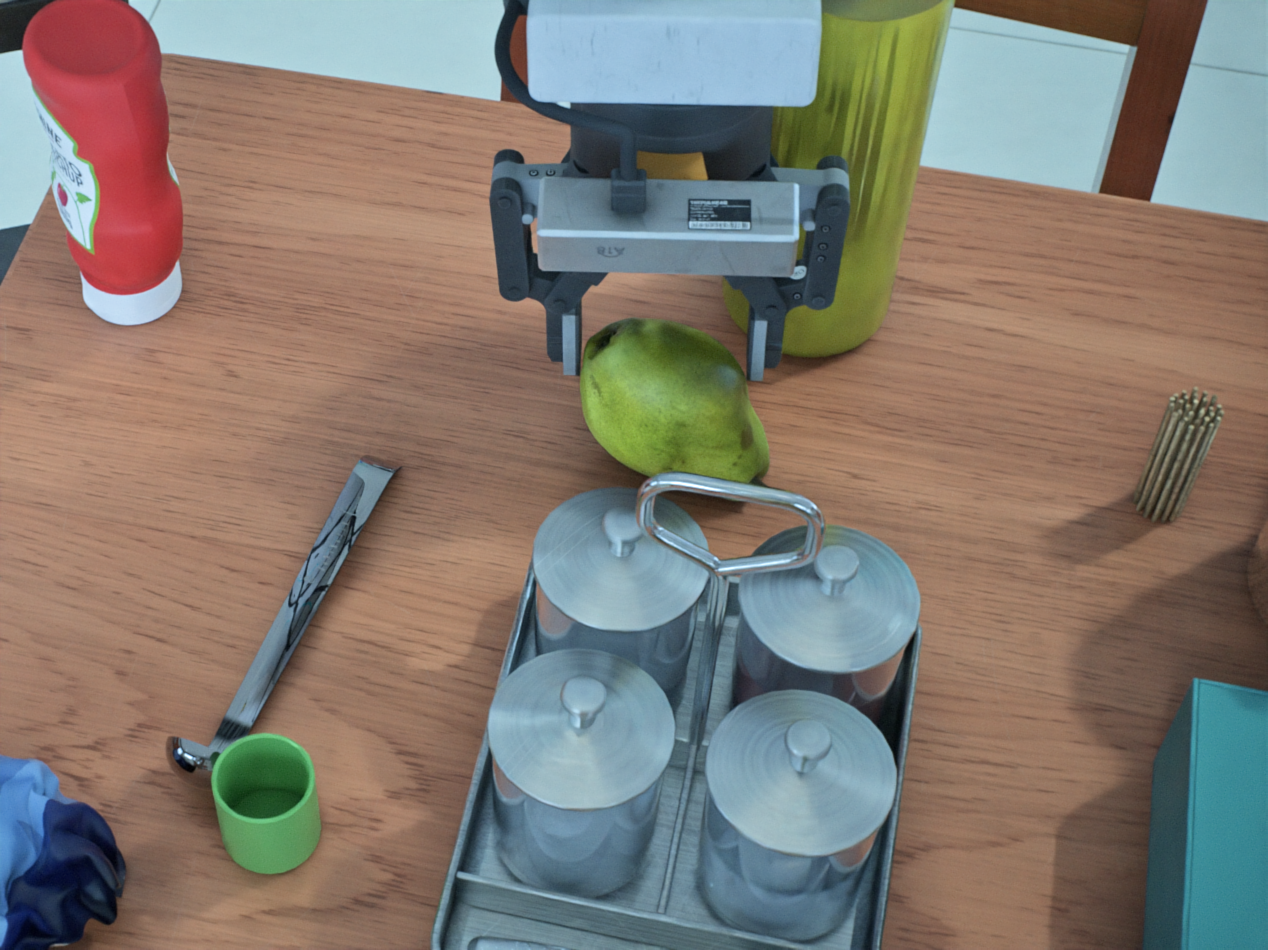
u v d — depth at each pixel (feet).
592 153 2.604
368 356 3.184
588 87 2.364
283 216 3.364
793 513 2.988
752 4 2.289
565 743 2.461
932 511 2.982
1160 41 4.068
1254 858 2.430
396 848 2.697
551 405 3.117
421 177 3.405
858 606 2.561
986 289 3.226
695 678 2.821
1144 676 2.811
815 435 3.069
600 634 2.866
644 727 2.480
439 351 3.186
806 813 2.404
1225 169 6.812
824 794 2.413
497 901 2.606
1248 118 6.950
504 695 2.519
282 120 3.495
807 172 2.704
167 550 2.984
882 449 3.050
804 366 3.146
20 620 2.922
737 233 2.445
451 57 7.232
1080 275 3.238
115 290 3.178
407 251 3.310
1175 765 2.588
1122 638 2.847
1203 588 2.891
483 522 2.995
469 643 2.876
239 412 3.128
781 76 2.324
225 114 3.508
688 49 2.311
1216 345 3.147
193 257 3.317
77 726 2.818
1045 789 2.716
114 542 2.995
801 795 2.412
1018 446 3.046
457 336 3.202
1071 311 3.195
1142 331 3.168
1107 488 2.996
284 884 2.672
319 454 3.077
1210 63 7.112
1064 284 3.228
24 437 3.114
